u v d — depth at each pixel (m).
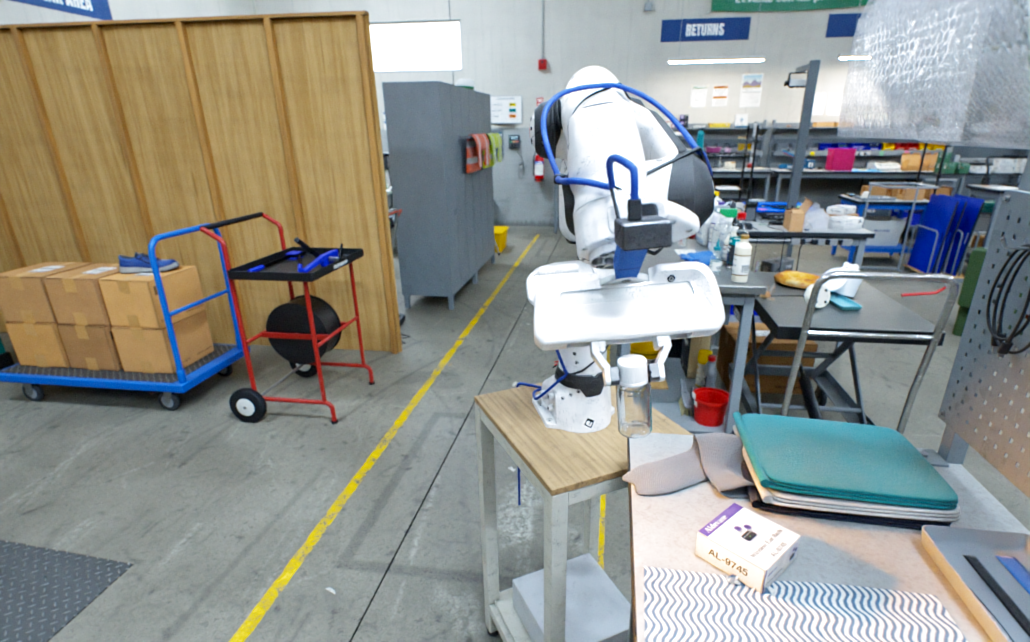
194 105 3.492
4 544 2.077
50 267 3.268
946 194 6.212
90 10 5.832
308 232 3.734
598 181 0.578
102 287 3.016
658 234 0.467
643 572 0.767
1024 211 0.820
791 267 4.749
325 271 2.790
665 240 0.469
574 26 7.929
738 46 7.729
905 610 0.703
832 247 6.807
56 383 3.131
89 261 4.044
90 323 3.110
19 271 3.182
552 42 8.043
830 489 0.851
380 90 8.628
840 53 7.587
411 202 4.595
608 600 1.553
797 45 7.625
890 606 0.709
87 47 3.493
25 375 3.155
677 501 0.912
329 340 3.070
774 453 0.934
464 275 5.221
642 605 0.714
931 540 0.780
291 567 2.020
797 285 2.673
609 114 0.603
